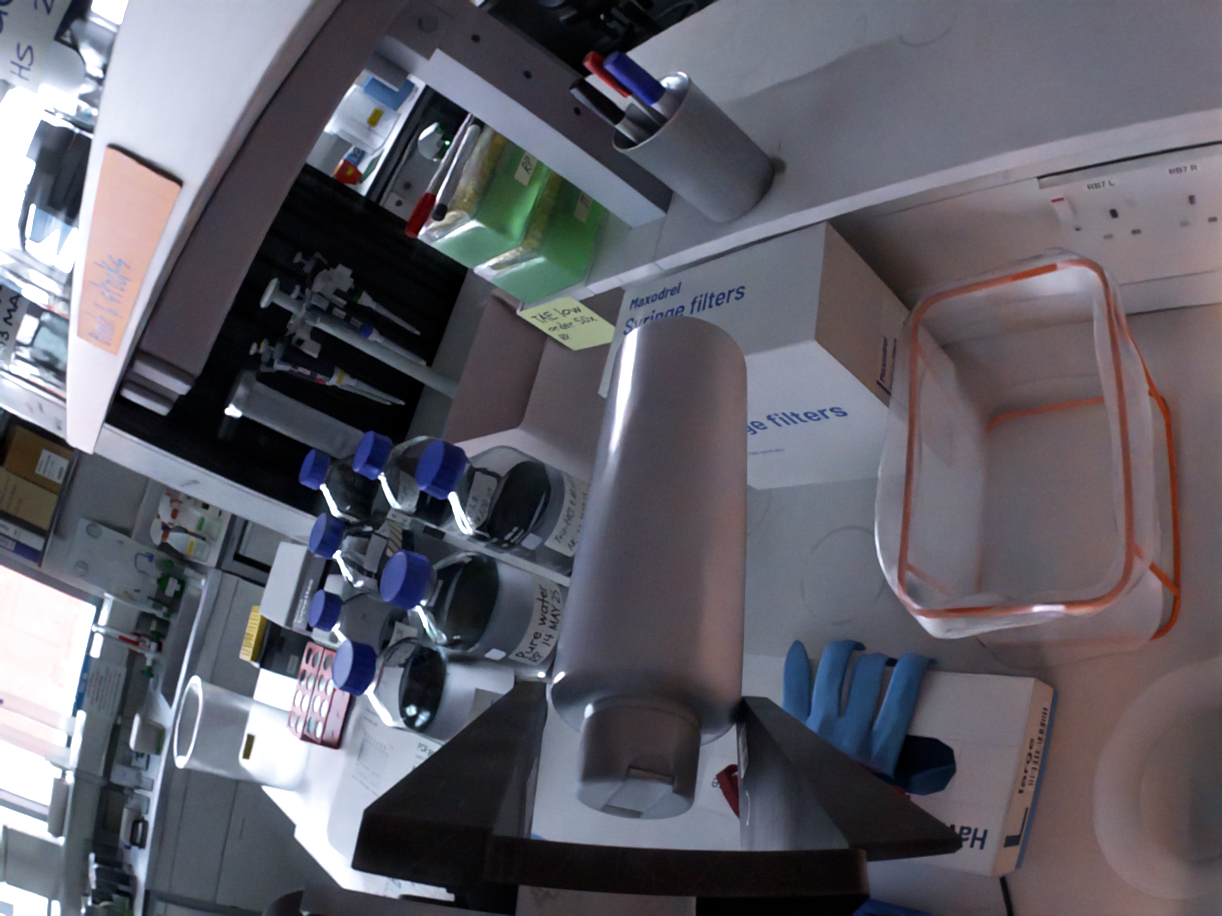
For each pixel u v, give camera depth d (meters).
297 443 1.285
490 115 0.523
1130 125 0.301
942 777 0.441
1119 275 0.454
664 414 0.235
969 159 0.382
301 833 1.159
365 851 0.093
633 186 0.631
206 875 2.125
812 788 0.122
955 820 0.401
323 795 1.143
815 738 0.154
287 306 1.043
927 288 0.557
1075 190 0.388
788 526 0.679
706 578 0.197
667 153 0.471
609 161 0.560
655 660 0.177
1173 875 0.321
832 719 0.493
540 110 0.518
